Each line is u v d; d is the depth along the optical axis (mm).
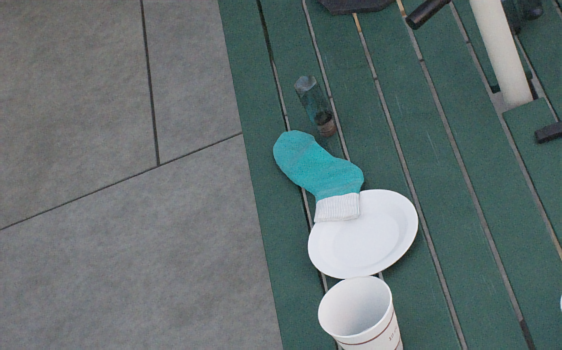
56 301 2973
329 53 1998
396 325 1504
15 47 3831
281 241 1748
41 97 3591
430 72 1877
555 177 1642
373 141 1819
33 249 3137
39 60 3730
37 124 3506
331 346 1586
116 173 3223
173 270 2898
